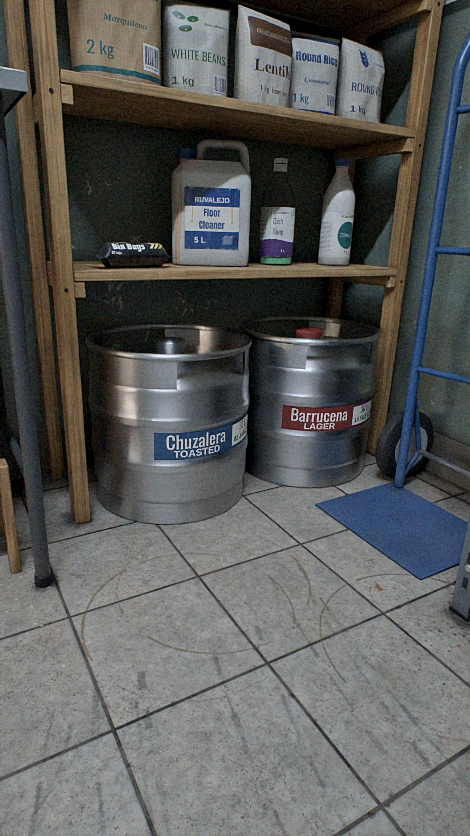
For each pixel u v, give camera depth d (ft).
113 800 2.078
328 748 2.314
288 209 4.466
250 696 2.558
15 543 3.323
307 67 4.016
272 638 2.925
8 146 3.877
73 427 3.715
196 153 4.105
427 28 4.184
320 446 4.502
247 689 2.596
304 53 3.977
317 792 2.132
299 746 2.319
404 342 5.123
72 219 4.243
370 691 2.609
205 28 3.544
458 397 4.677
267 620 3.058
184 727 2.389
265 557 3.645
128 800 2.079
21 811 2.029
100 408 3.871
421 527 4.039
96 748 2.280
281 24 3.788
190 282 4.912
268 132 4.394
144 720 2.416
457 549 3.771
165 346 4.044
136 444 3.788
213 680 2.641
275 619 3.068
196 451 3.833
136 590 3.273
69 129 4.039
